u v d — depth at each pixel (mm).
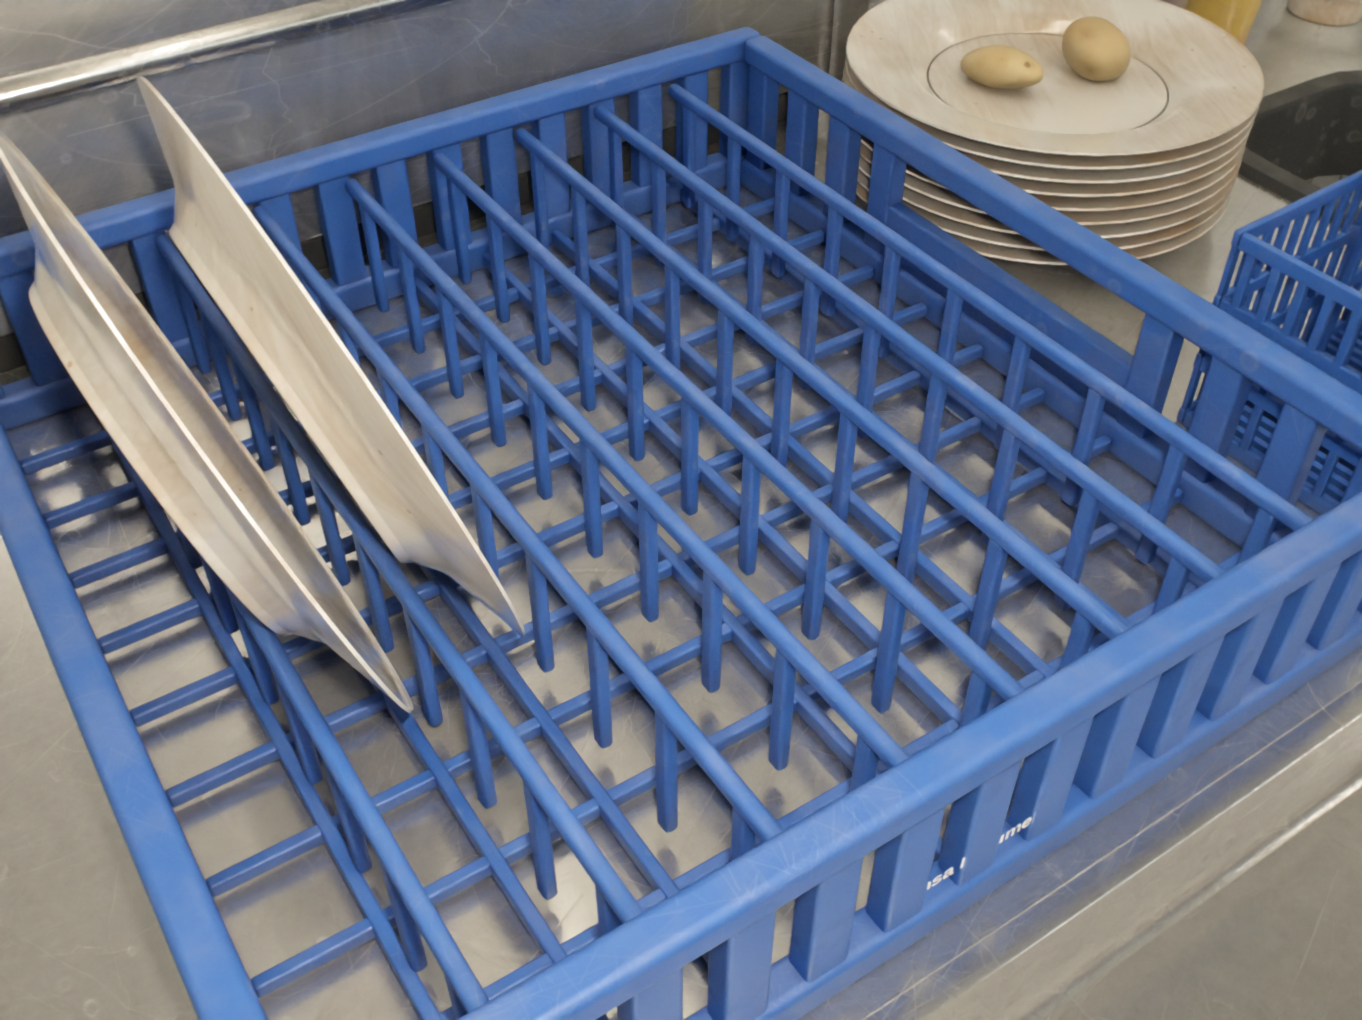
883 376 733
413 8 690
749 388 725
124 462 663
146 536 641
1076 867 508
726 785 434
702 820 524
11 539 496
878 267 790
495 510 533
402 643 591
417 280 781
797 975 454
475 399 718
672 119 885
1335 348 744
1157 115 797
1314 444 581
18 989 471
